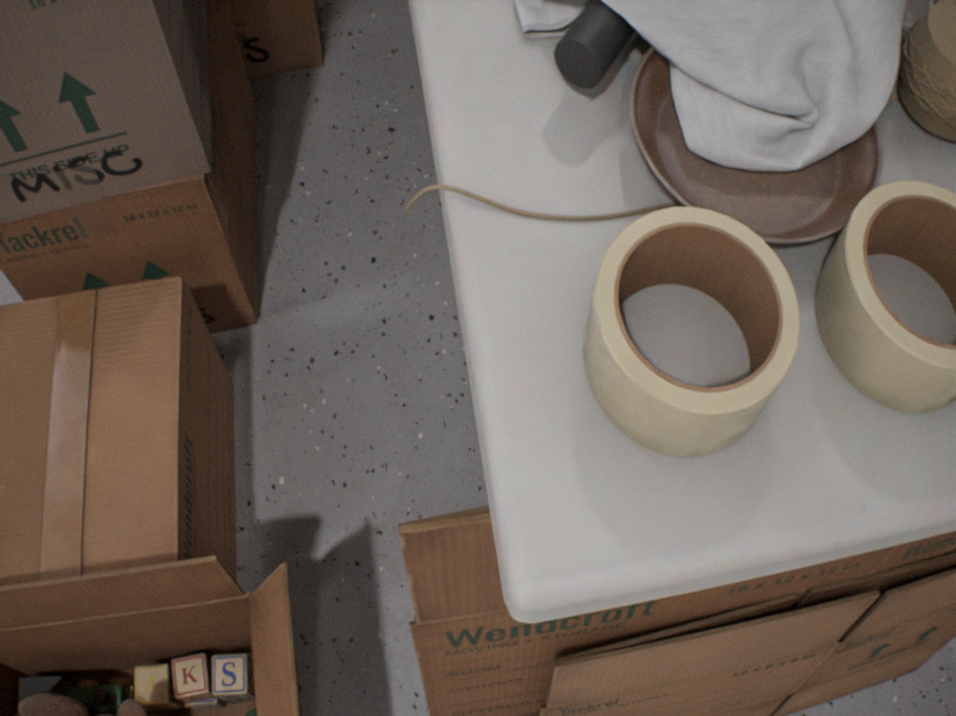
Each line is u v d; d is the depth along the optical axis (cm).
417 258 133.3
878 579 73.7
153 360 97.7
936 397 40.5
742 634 73.2
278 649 79.5
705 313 44.5
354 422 123.4
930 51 45.2
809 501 40.5
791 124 45.7
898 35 46.4
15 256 105.8
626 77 50.6
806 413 42.3
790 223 45.9
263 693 82.5
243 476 120.6
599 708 84.4
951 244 42.7
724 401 37.3
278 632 79.7
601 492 41.0
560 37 51.9
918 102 47.3
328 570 115.4
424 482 119.8
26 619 85.1
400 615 113.0
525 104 49.9
